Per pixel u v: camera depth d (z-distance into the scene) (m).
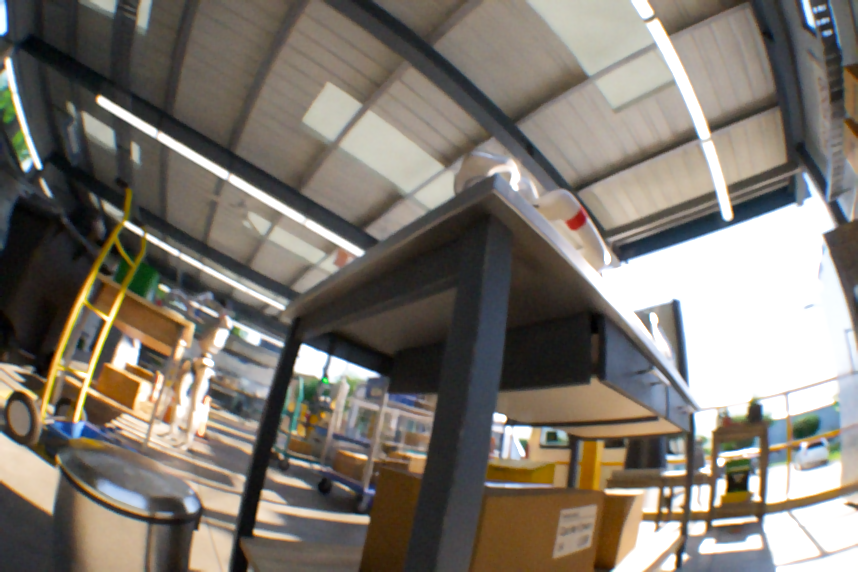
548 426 1.083
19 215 1.080
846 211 1.591
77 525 0.167
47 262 1.203
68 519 0.164
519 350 0.655
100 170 5.598
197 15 2.635
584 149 3.830
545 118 3.587
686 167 3.544
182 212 6.825
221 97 3.876
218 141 4.689
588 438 1.437
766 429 1.473
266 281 8.767
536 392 0.684
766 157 2.862
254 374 11.549
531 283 0.532
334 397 8.630
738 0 1.500
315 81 3.613
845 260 1.098
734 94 2.412
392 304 0.540
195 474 1.443
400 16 2.773
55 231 1.229
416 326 0.791
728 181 3.464
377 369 1.039
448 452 0.284
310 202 5.556
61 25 1.947
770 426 16.310
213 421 4.898
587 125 3.514
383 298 0.550
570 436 1.516
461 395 0.308
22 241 1.052
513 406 0.873
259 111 4.081
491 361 0.336
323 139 4.533
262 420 0.762
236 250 8.069
